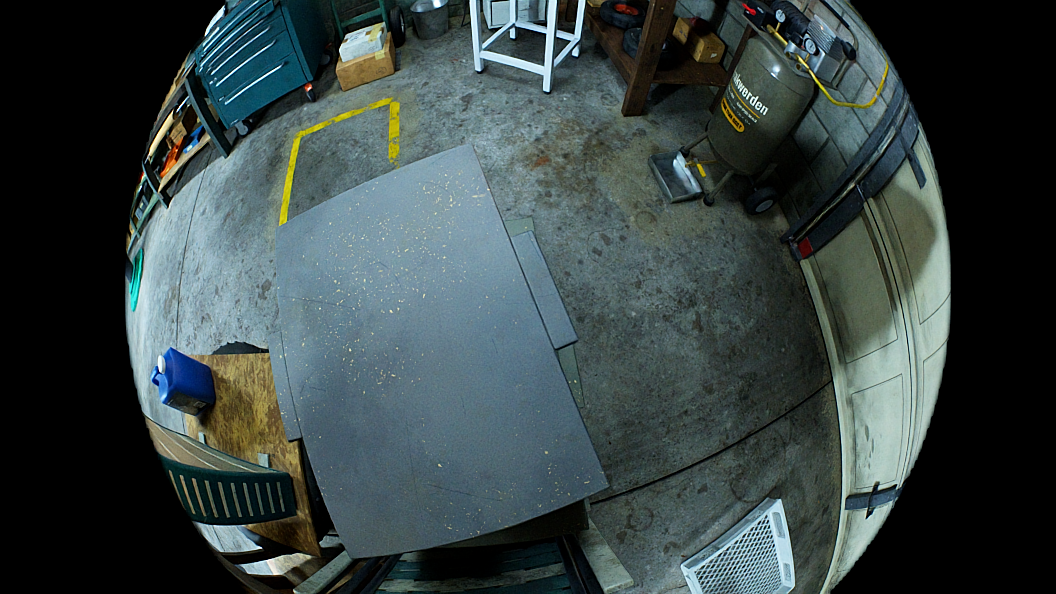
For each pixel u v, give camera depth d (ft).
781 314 4.000
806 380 3.699
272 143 4.714
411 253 1.222
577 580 1.653
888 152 1.973
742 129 3.382
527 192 4.400
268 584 1.768
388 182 1.320
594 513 3.202
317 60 4.587
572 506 1.522
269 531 1.769
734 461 3.377
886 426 2.359
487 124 4.773
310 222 1.254
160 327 3.397
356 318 1.135
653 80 4.311
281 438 2.112
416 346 1.116
